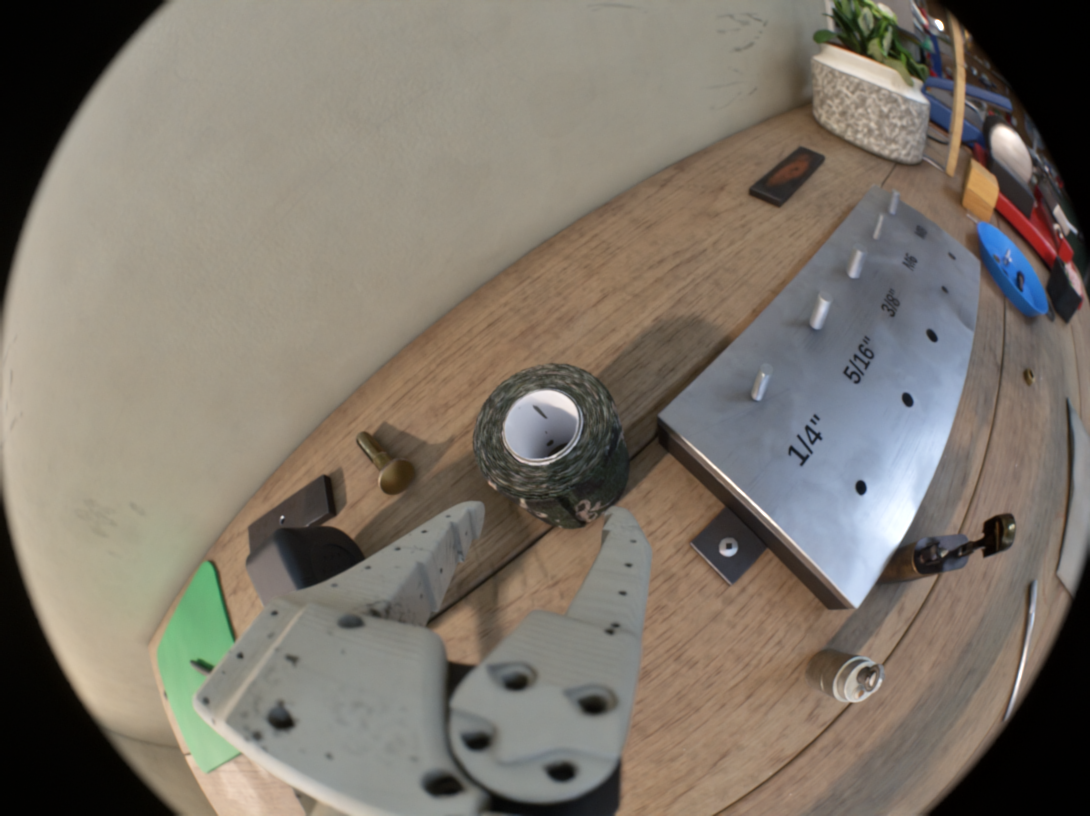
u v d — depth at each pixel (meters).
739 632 0.128
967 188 0.164
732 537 0.146
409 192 0.198
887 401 0.125
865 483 0.115
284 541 0.130
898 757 0.051
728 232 0.240
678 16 0.184
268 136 0.120
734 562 0.141
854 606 0.094
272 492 0.238
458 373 0.239
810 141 0.288
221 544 0.230
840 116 0.255
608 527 0.095
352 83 0.129
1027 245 0.126
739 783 0.086
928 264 0.147
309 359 0.224
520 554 0.178
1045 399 0.084
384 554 0.080
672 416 0.154
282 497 0.233
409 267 0.233
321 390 0.244
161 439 0.162
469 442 0.211
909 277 0.148
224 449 0.208
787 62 0.274
